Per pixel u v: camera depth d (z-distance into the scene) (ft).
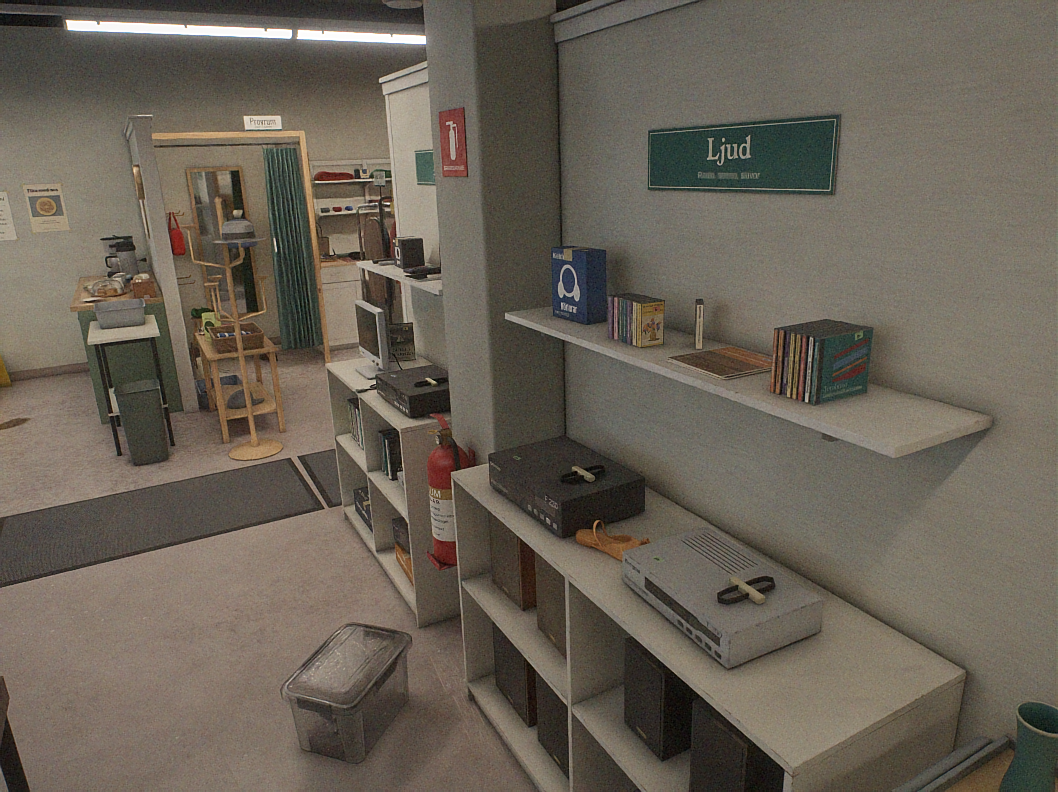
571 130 7.339
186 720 8.303
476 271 7.687
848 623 4.985
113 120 22.280
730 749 4.717
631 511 6.526
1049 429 3.863
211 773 7.552
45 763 7.736
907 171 4.314
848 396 4.503
